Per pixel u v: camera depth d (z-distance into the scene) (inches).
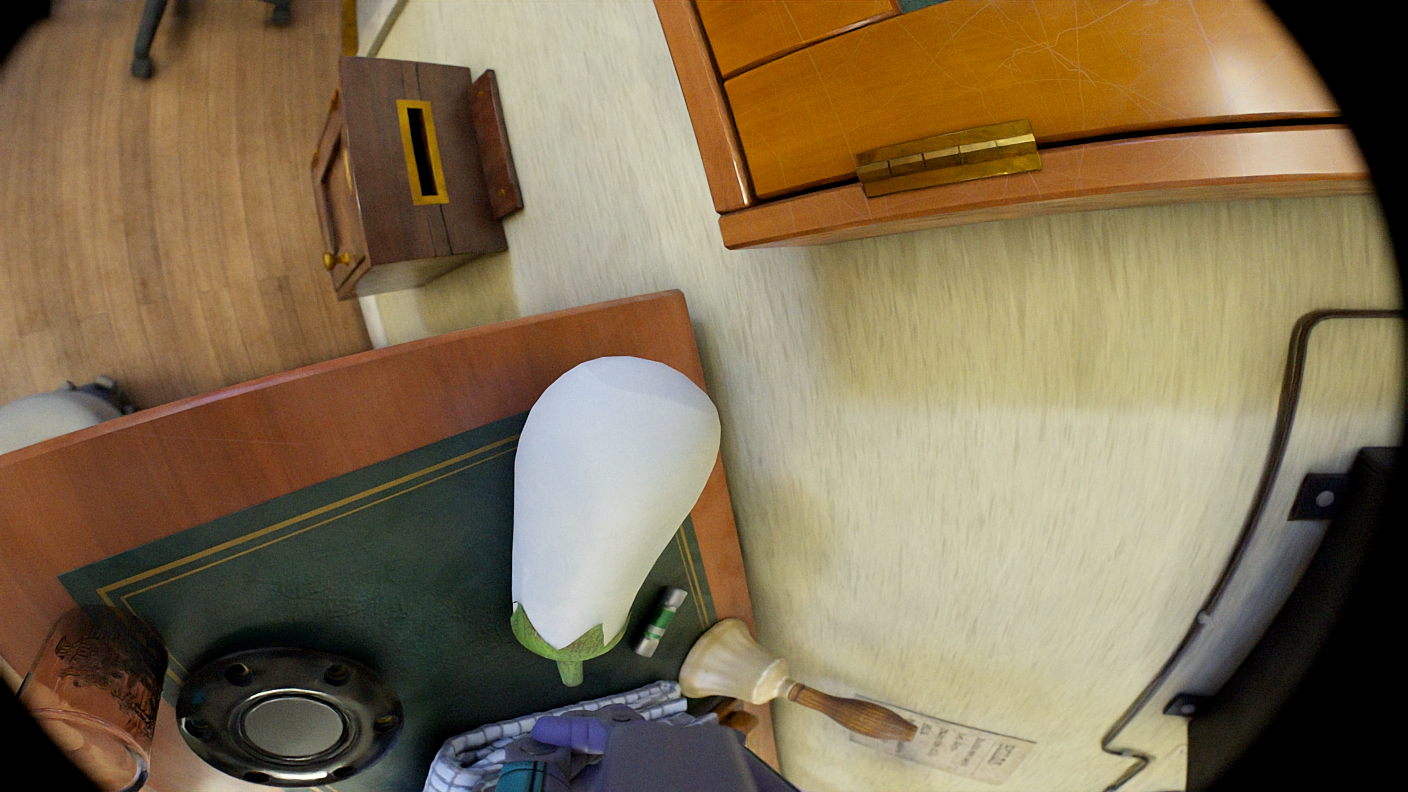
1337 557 2.35
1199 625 4.59
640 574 6.21
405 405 6.07
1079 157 3.00
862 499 10.19
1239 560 4.07
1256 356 3.83
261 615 4.21
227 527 4.13
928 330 7.97
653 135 10.56
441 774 4.66
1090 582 6.58
